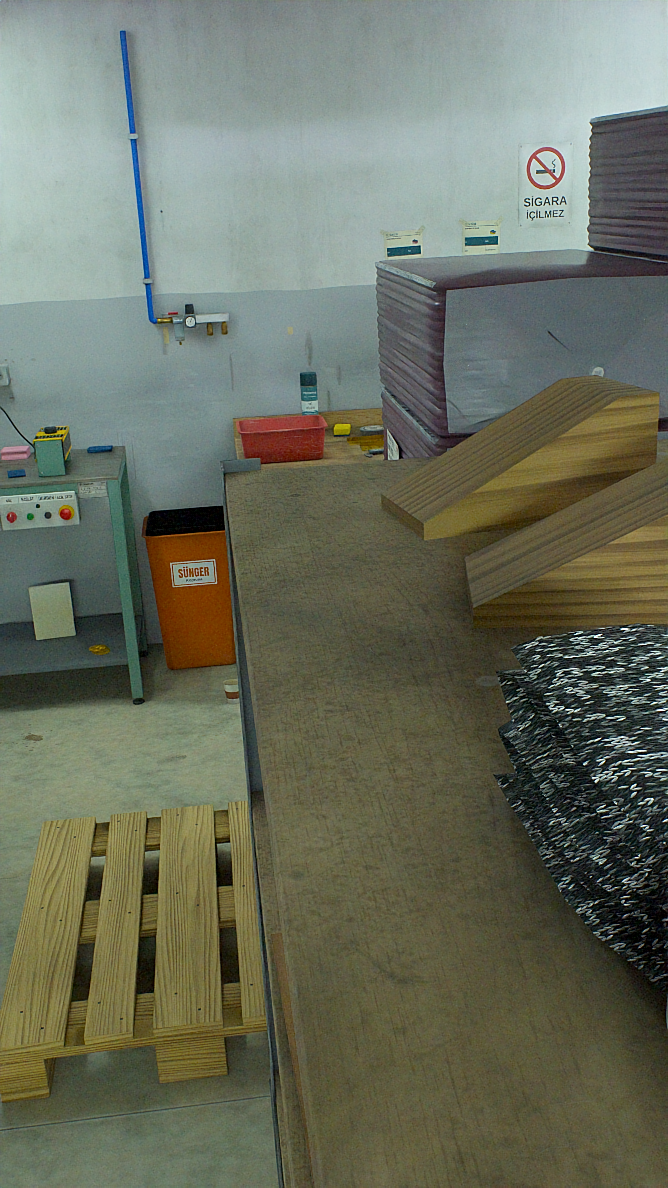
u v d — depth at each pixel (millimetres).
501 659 595
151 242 4261
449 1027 341
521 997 351
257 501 916
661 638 422
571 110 4282
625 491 675
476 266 2394
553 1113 308
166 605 4406
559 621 634
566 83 4249
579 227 4428
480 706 544
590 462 815
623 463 823
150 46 4044
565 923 385
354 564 754
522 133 4289
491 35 4164
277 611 678
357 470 996
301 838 443
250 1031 2413
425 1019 344
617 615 631
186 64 4077
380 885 411
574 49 4213
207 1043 2410
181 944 2642
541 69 4222
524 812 425
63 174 4148
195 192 4222
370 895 405
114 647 4287
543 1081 319
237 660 1040
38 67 4024
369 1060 329
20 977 2559
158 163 4174
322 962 372
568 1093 314
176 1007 2440
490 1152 296
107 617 4593
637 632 424
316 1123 309
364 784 480
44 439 3949
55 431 4041
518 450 816
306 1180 683
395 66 4160
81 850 3041
